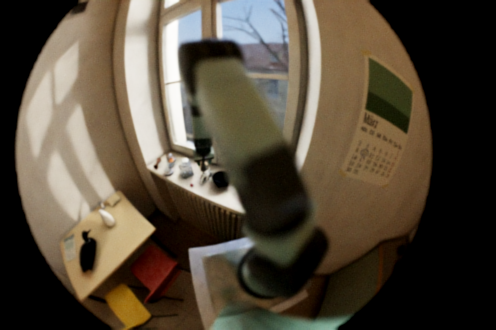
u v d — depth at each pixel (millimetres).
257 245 131
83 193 651
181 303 578
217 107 132
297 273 94
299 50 407
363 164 254
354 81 186
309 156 360
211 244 1264
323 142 317
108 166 917
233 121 128
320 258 108
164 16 566
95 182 785
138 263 636
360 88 183
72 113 482
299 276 90
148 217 1455
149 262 675
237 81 143
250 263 142
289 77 502
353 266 344
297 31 355
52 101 247
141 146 934
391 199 177
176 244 1230
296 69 465
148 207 1458
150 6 447
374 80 137
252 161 121
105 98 749
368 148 228
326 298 312
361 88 180
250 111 135
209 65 141
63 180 448
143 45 638
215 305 144
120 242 558
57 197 355
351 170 289
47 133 263
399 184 140
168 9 511
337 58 185
